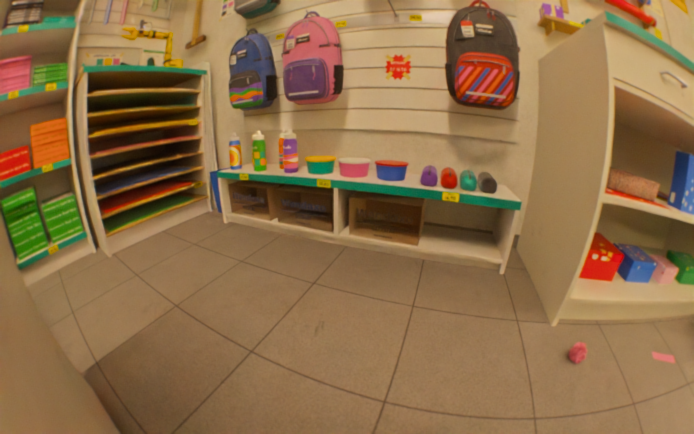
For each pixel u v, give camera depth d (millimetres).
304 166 1321
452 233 1099
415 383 455
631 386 234
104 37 793
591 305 511
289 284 817
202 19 1296
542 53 745
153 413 293
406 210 1190
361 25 982
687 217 257
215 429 311
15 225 385
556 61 589
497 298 716
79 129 676
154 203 1285
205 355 488
